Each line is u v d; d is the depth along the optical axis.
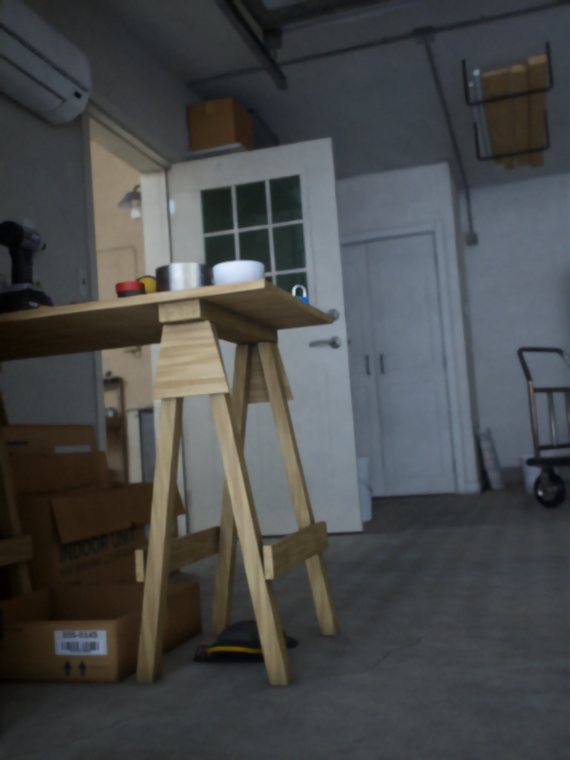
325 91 4.983
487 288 7.079
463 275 6.835
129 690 1.607
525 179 7.018
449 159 6.367
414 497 6.225
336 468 4.052
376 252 6.471
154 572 1.656
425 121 5.569
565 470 6.796
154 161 4.329
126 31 4.044
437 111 5.414
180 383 1.653
